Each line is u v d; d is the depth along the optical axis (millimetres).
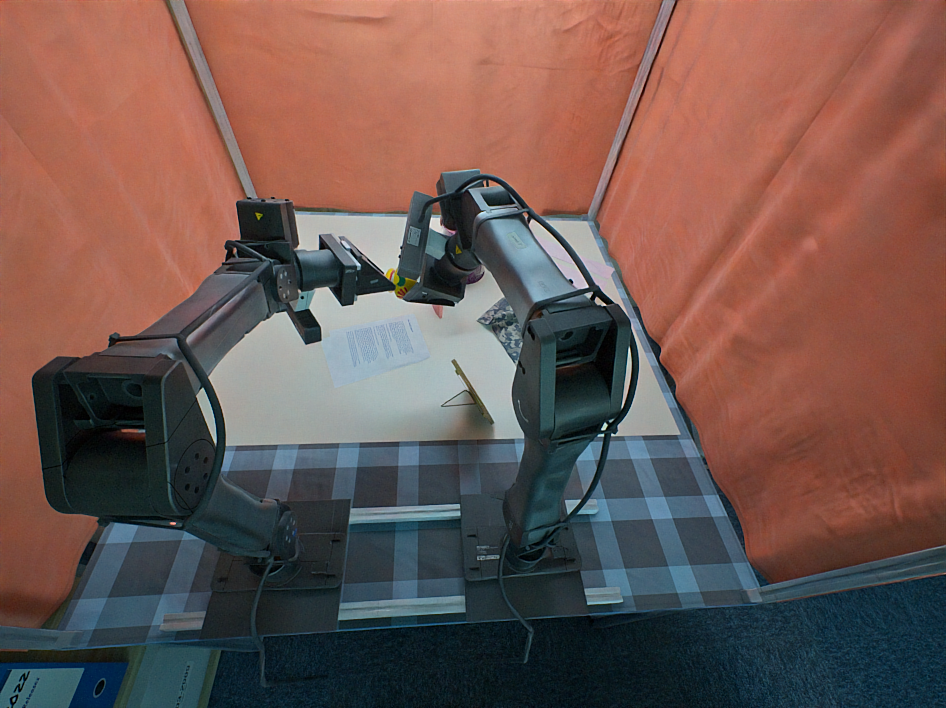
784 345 623
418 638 1191
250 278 398
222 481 380
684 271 860
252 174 1146
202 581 610
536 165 1162
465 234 509
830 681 1192
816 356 571
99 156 654
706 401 796
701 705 1137
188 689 962
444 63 966
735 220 719
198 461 315
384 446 766
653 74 971
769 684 1178
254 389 825
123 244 706
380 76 974
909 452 463
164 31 836
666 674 1176
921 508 445
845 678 1199
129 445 293
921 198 446
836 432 543
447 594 619
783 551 614
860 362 513
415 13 880
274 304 480
